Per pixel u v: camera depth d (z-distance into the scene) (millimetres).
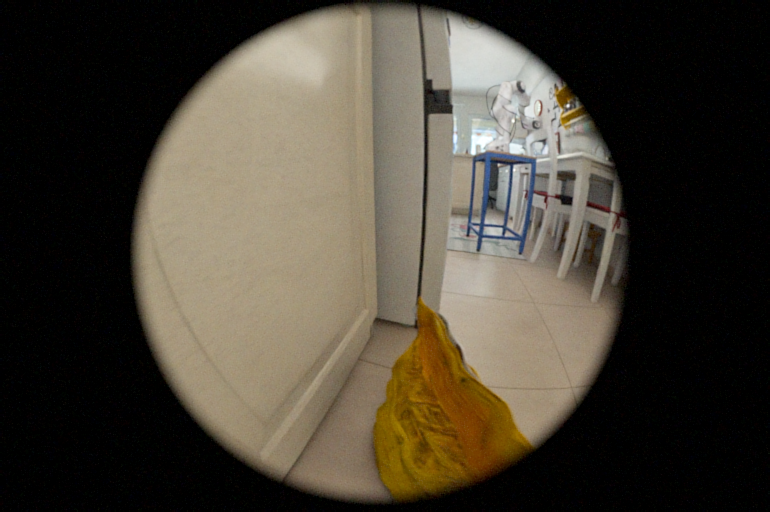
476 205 2564
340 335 361
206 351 114
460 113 3569
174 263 92
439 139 395
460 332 609
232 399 132
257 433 153
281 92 151
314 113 208
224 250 133
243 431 136
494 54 1649
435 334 220
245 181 143
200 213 109
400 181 463
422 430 140
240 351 148
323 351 297
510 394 364
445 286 897
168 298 88
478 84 2711
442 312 718
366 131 354
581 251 932
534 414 289
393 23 296
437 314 236
